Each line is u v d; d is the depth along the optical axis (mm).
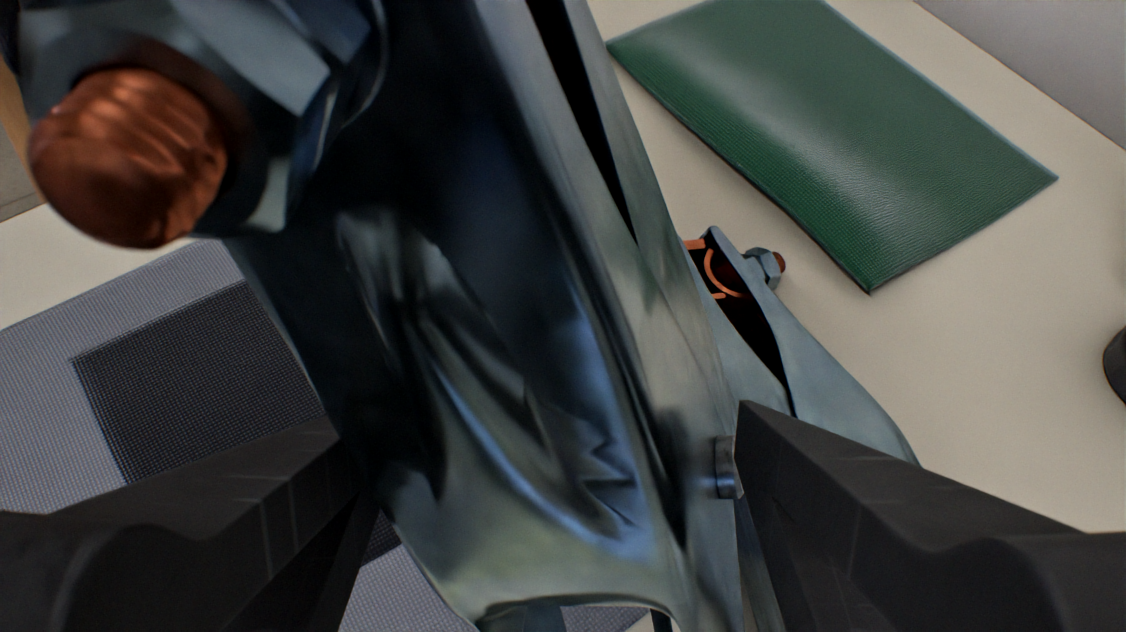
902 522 82
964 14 518
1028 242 394
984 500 88
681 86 425
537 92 69
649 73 435
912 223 389
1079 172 420
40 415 325
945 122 433
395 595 293
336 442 106
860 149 419
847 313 367
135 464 314
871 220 380
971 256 388
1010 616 62
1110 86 465
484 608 124
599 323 84
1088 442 337
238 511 83
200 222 57
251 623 101
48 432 321
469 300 83
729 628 134
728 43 460
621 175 101
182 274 364
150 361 338
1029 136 433
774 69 450
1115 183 417
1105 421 343
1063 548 62
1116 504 323
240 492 88
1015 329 366
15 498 306
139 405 327
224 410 327
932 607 74
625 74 446
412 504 108
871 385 348
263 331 348
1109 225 402
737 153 401
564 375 89
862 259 371
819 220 380
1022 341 363
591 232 79
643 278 95
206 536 77
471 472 97
